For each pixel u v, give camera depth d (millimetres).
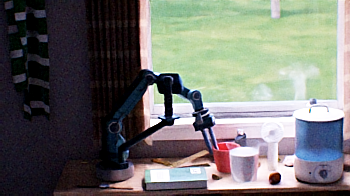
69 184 3588
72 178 3655
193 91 3630
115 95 3733
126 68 3703
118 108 3582
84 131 3868
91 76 3712
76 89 3824
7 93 3838
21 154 3902
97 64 3702
